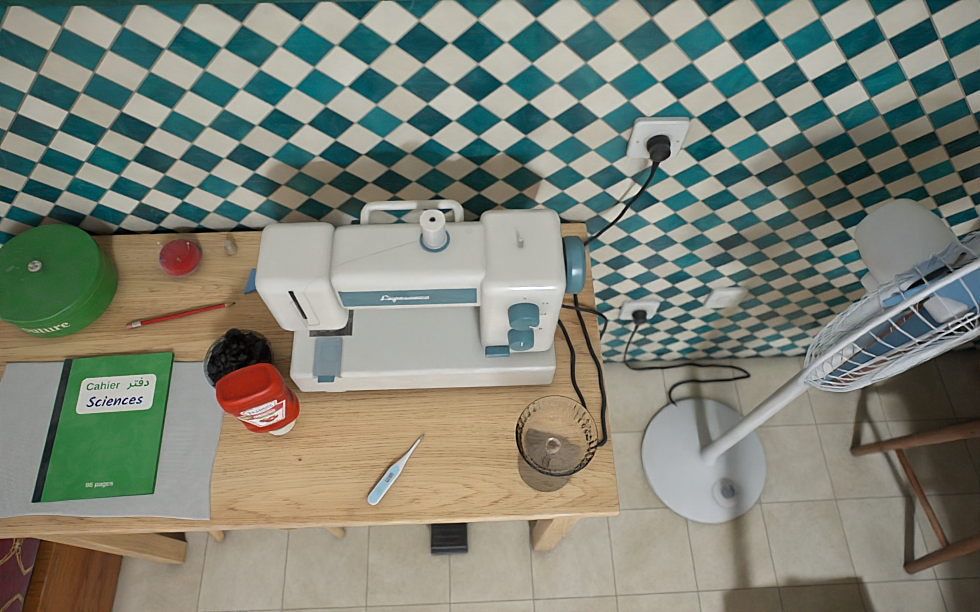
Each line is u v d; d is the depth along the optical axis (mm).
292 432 983
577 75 873
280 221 1150
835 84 905
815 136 1003
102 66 823
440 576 1576
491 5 768
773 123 973
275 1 743
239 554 1588
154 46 799
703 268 1369
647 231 1230
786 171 1080
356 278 785
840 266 1386
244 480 949
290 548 1597
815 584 1583
